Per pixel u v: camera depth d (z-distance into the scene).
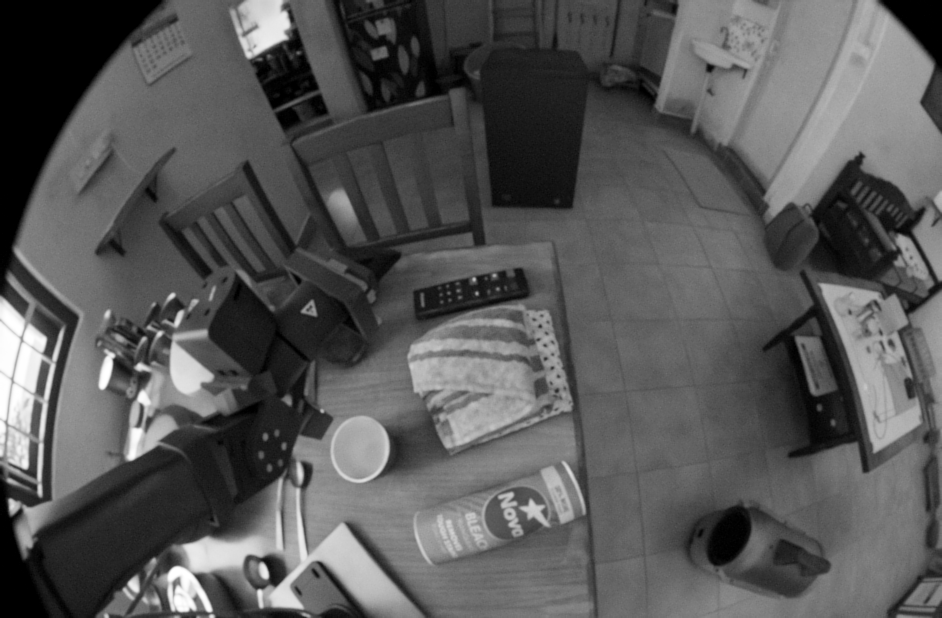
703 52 1.111
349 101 1.712
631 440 1.155
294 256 0.247
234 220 0.553
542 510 0.322
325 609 0.309
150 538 0.081
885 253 0.819
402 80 1.712
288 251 0.685
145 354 0.367
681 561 1.000
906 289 0.973
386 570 0.355
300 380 0.276
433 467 0.400
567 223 1.503
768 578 0.681
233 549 0.348
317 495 0.385
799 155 1.066
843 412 1.006
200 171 0.619
